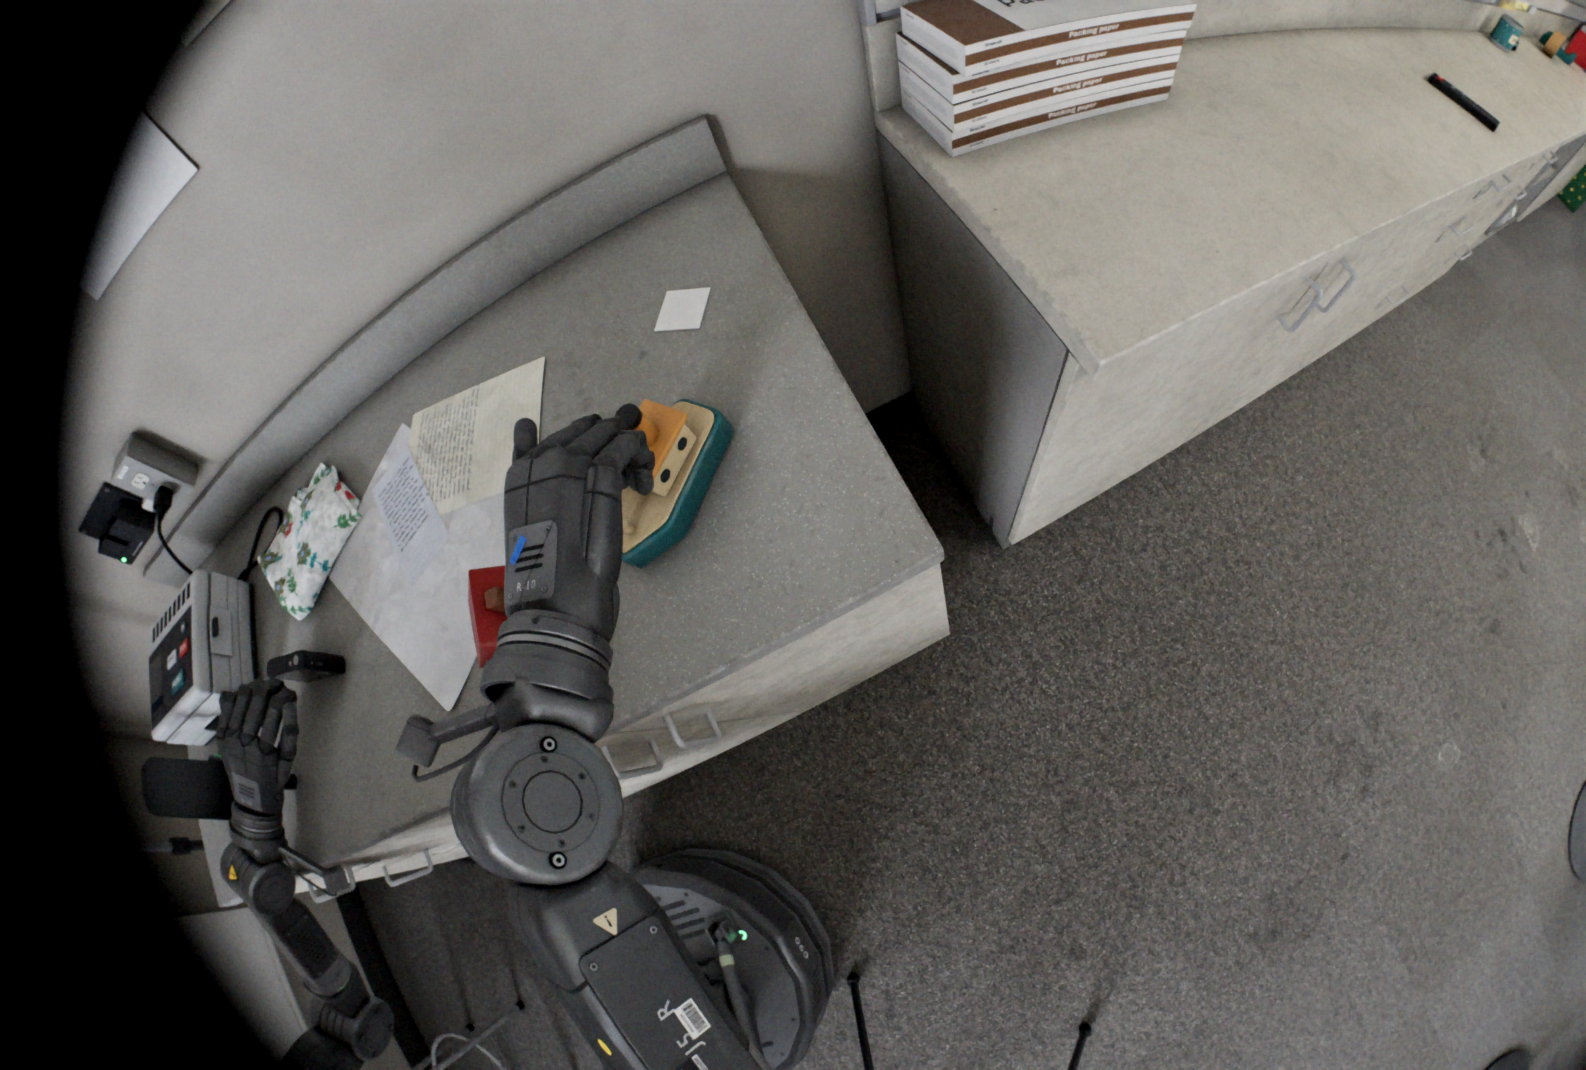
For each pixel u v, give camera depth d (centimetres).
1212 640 120.9
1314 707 113.6
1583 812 90.2
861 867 105.8
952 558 129.7
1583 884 82.4
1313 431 138.7
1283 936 94.2
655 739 54.8
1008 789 111.4
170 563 37.7
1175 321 49.5
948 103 51.6
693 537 43.4
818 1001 78.8
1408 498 130.9
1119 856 104.9
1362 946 90.1
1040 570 128.2
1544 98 79.1
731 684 48.1
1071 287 51.0
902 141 60.4
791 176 66.3
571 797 17.8
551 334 51.6
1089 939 98.2
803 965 79.5
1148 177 56.8
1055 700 117.9
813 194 70.8
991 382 78.1
